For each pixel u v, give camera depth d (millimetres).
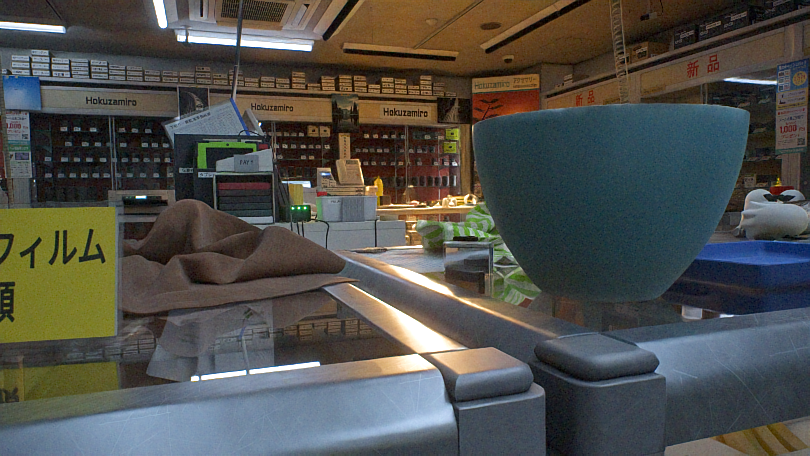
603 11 4652
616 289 358
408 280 474
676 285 2278
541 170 338
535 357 273
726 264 418
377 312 340
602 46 5741
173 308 362
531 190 347
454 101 6495
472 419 211
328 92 5994
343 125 6060
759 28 3903
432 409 211
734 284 417
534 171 341
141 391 204
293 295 588
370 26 4939
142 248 476
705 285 2140
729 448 491
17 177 5076
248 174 1673
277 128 6267
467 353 245
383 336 295
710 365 259
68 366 3445
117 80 5332
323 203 1749
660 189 320
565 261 356
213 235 544
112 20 4651
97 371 3330
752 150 4424
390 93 6260
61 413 184
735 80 4370
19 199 5094
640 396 238
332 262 518
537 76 6366
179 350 1584
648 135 311
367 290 531
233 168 1690
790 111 3696
